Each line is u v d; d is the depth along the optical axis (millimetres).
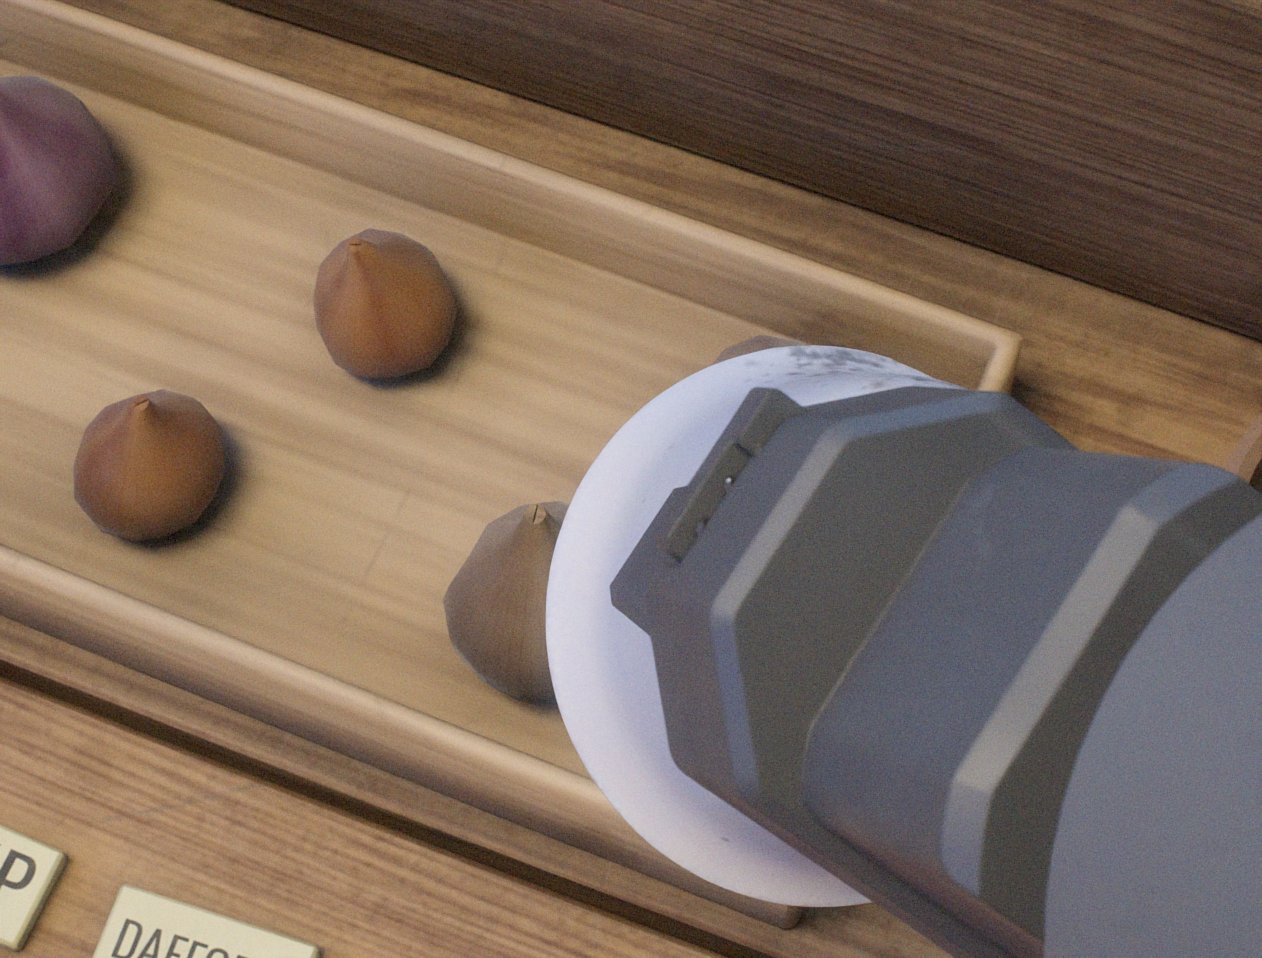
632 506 419
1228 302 690
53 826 654
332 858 649
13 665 676
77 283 711
